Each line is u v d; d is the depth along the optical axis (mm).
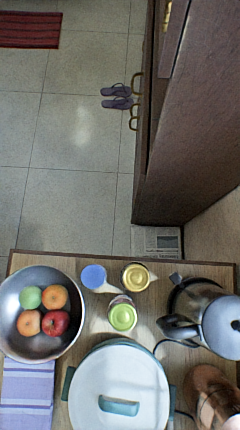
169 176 653
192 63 294
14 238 1419
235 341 421
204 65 296
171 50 281
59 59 1723
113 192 1494
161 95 716
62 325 561
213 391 480
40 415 557
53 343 593
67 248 1410
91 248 1413
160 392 508
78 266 656
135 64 1722
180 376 597
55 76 1688
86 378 512
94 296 638
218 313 433
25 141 1567
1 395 568
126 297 577
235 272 658
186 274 655
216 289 500
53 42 1743
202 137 455
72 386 511
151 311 632
